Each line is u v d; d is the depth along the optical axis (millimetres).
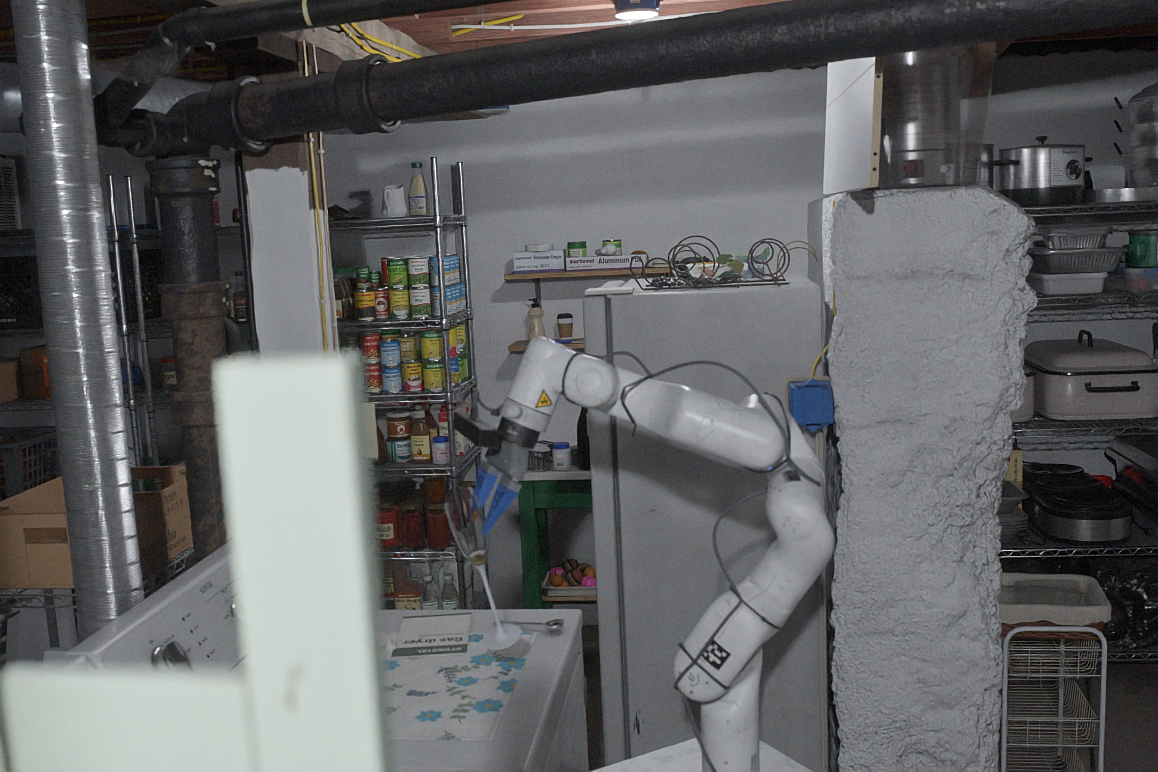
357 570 373
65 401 1893
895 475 2577
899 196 2485
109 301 1929
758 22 1925
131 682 391
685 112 4414
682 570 2845
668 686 2895
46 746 399
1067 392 3707
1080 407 3703
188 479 2493
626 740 2963
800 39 1905
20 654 3639
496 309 4618
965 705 2633
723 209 4451
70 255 1861
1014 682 3967
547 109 4475
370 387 4241
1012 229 2468
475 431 1630
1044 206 3638
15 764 401
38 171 1841
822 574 2804
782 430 1634
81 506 1920
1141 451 3905
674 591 2856
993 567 2633
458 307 4381
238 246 4708
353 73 2192
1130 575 3790
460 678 1967
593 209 4512
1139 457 3914
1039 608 2884
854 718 2665
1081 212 3857
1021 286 2509
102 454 1914
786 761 1991
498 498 1678
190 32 1991
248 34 1992
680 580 2850
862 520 2592
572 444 4662
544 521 4593
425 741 1732
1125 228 4280
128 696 392
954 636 2618
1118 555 3716
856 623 2633
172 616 1911
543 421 1680
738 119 4393
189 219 2397
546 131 4489
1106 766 3338
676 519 2828
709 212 4459
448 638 2150
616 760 2941
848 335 2536
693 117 4413
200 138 2365
